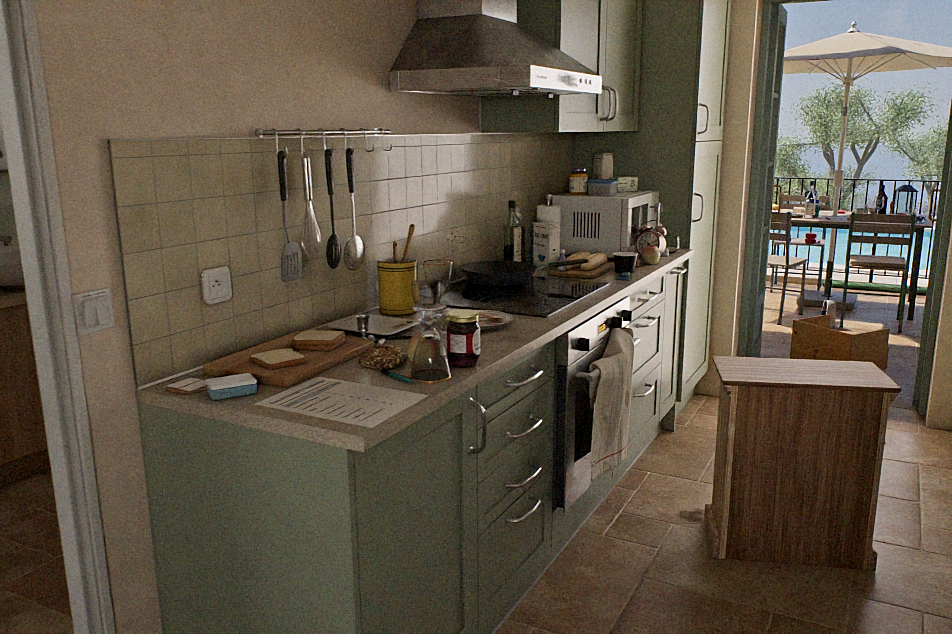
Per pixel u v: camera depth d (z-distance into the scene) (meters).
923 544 2.842
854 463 2.600
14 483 3.384
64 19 1.515
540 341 2.165
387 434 1.533
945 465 3.501
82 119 1.569
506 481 2.179
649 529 2.961
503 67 2.266
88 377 1.642
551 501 2.485
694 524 2.995
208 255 1.881
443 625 1.933
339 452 1.498
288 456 1.565
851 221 5.742
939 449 3.674
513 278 2.803
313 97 2.167
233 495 1.666
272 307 2.095
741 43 3.980
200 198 1.842
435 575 1.869
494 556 2.160
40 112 1.483
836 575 2.649
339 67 2.251
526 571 2.360
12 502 3.210
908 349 5.322
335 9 2.210
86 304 1.599
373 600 1.625
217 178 1.881
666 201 3.705
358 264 2.303
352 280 2.394
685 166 3.631
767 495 2.674
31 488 3.335
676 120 3.607
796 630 2.361
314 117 2.179
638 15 3.525
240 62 1.920
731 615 2.436
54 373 1.603
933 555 2.768
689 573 2.667
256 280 2.032
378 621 1.651
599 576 2.652
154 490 1.789
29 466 3.450
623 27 3.388
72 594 1.760
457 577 1.974
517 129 2.936
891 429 3.924
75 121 1.557
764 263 4.802
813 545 2.688
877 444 2.573
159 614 1.876
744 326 4.440
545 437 2.383
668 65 3.573
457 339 1.860
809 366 2.753
